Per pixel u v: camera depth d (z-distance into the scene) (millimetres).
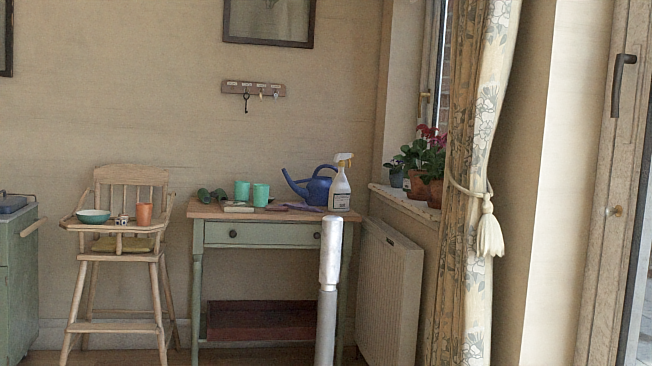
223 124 2859
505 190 1652
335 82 2940
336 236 1764
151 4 2723
